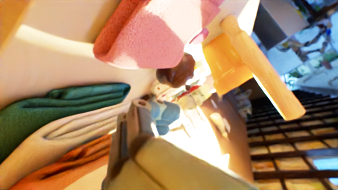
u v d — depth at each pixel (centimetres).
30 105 19.8
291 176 192.1
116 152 7.5
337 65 703.4
